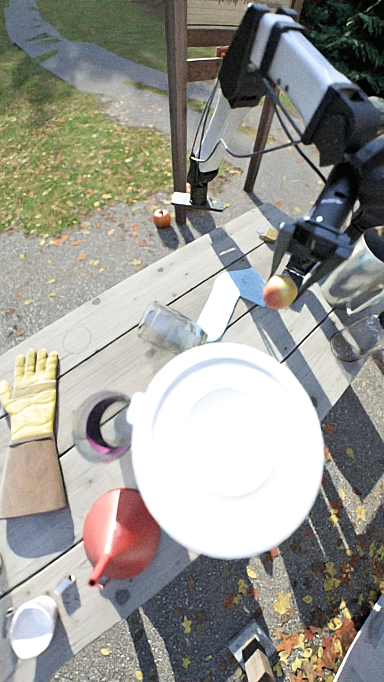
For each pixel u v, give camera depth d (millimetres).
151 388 205
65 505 295
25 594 244
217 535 152
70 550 280
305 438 186
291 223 631
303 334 455
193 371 217
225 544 149
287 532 152
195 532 153
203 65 965
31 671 203
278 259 304
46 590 250
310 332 492
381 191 203
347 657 596
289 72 226
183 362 217
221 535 152
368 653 572
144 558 259
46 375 388
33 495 291
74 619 234
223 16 813
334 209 246
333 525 870
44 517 297
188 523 155
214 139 422
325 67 197
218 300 488
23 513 278
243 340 446
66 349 429
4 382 381
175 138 1189
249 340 446
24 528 287
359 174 215
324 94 199
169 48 827
